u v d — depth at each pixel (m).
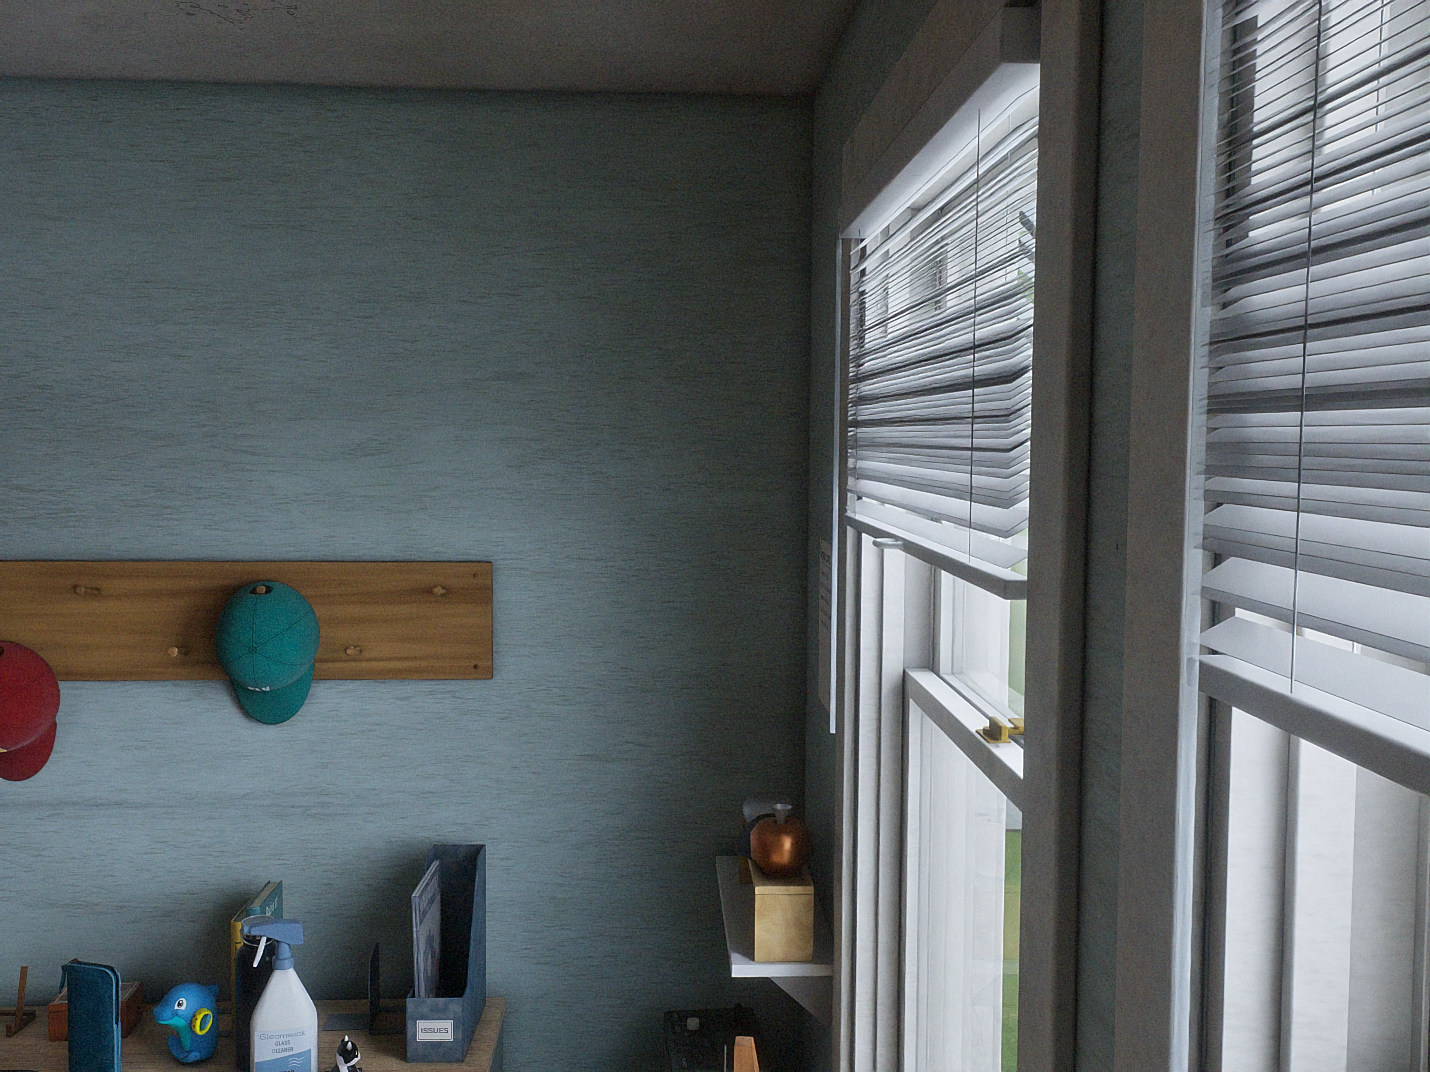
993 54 1.033
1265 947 0.713
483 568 2.587
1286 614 0.592
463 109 2.542
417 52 2.299
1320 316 0.567
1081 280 0.917
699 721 2.646
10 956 2.615
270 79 2.486
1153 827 0.758
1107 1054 0.891
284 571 2.569
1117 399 0.873
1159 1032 0.750
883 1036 1.990
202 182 2.529
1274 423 0.601
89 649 2.563
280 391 2.563
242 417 2.563
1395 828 0.711
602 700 2.634
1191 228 0.708
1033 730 0.997
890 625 1.947
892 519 1.594
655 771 2.649
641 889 2.664
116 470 2.559
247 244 2.541
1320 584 0.588
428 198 2.550
